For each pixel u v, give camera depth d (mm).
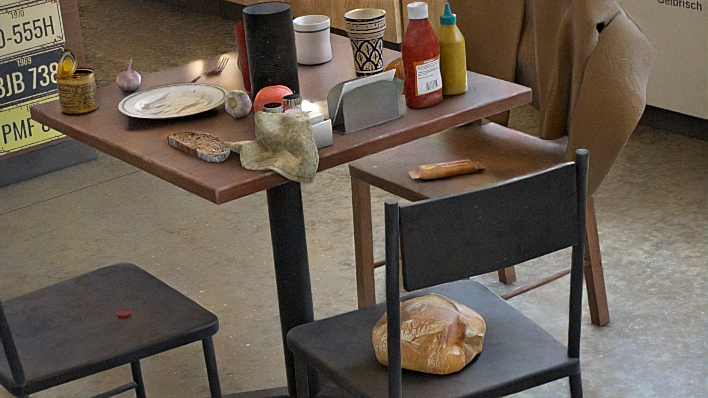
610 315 3954
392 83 3112
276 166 2921
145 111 3306
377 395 2710
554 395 3596
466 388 2706
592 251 3819
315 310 4128
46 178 5271
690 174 4808
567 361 2768
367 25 3351
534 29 3757
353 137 3053
